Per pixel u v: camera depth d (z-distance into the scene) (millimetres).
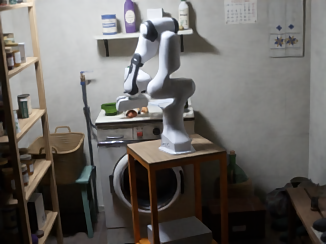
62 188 4255
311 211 2928
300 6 3778
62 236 3641
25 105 3115
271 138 4089
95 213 4100
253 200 3772
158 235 3051
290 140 4090
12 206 2781
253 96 3995
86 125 4094
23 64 2963
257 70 3935
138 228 3417
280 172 4170
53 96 4032
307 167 4153
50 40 3905
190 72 3953
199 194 3492
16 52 2861
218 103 4018
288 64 3916
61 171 3616
